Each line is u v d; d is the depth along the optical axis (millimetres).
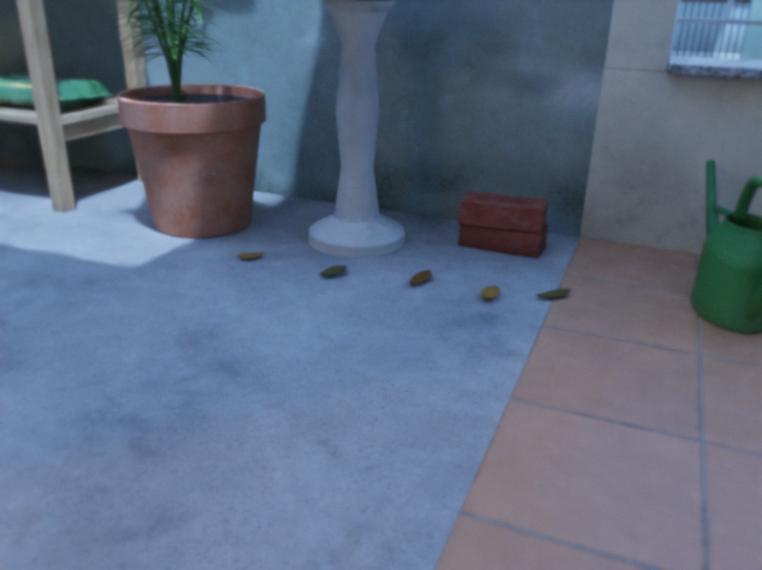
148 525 879
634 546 862
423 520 897
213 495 933
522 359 1291
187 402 1137
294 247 1815
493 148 1938
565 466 1004
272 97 2144
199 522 886
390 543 859
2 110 2065
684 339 1377
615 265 1740
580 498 941
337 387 1188
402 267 1700
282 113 2151
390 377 1222
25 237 1846
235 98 1941
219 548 846
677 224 1824
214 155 1754
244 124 1758
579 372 1251
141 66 2237
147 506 911
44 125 1949
